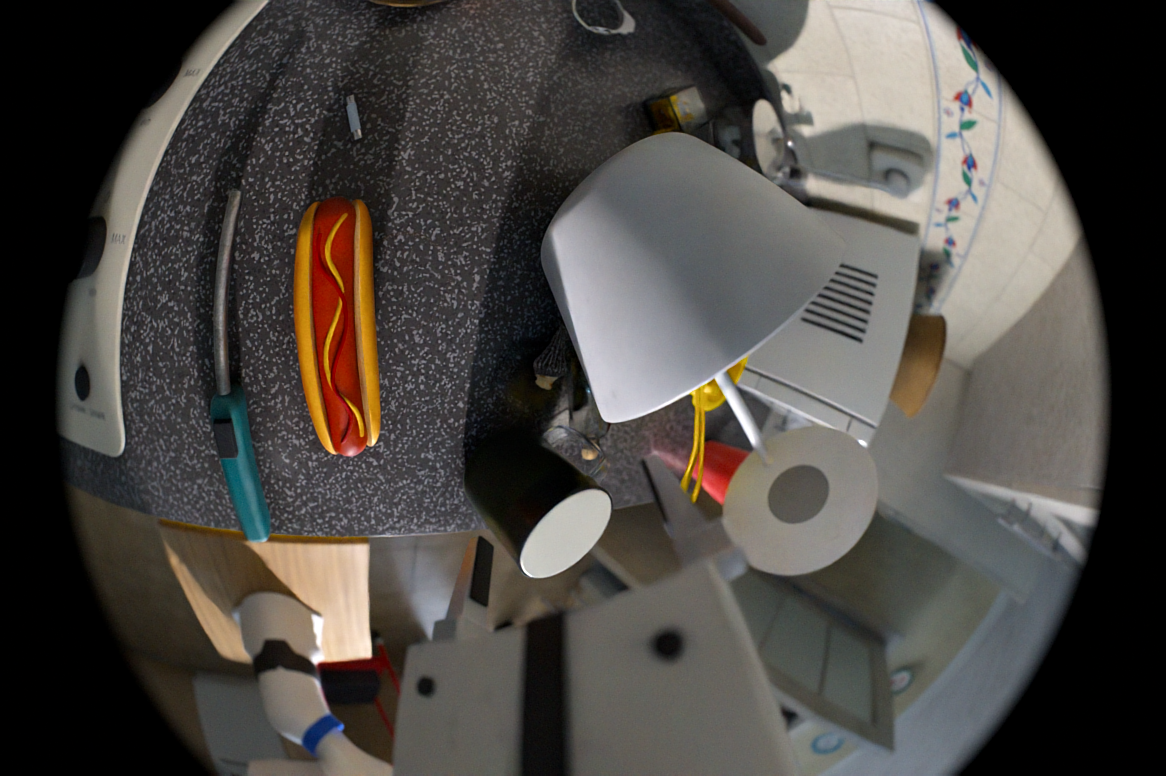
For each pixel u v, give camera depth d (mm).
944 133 105
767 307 110
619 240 133
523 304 239
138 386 58
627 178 127
